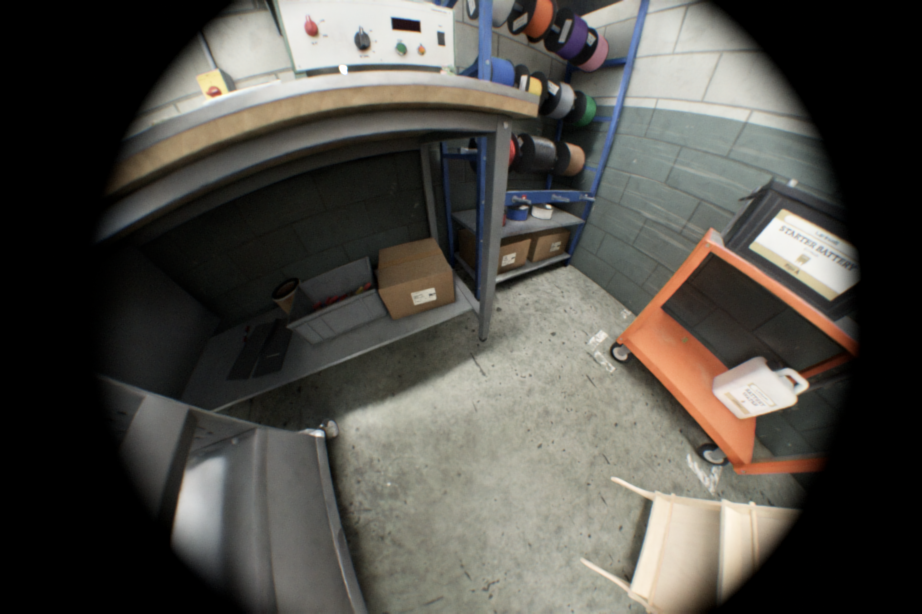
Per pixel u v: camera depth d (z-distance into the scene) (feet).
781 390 0.705
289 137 0.473
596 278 3.979
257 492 0.558
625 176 2.450
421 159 2.330
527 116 0.828
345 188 2.221
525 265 3.790
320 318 1.910
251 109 0.285
